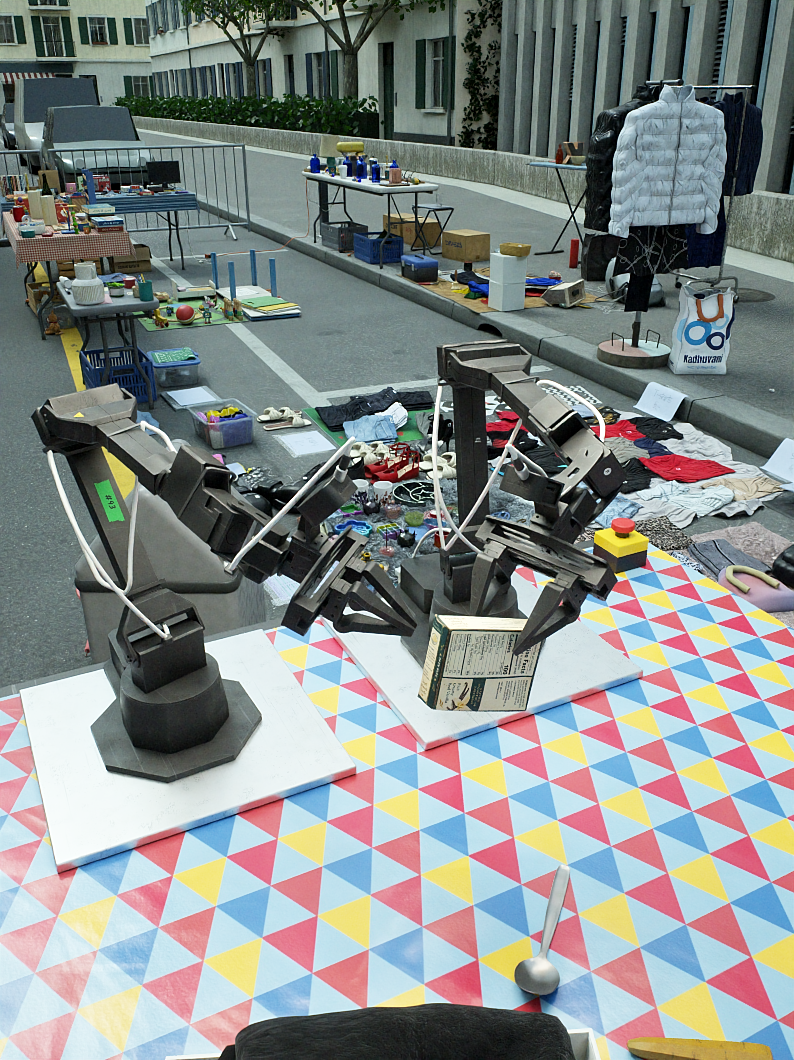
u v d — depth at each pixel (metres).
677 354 5.306
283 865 0.984
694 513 3.785
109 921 0.917
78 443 1.115
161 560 2.027
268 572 0.883
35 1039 0.801
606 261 7.897
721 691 1.267
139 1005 0.831
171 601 1.129
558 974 0.853
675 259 5.333
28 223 6.527
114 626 2.107
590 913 0.924
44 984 0.851
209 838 1.020
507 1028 0.673
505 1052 0.664
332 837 1.021
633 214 4.949
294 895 0.947
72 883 0.961
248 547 0.875
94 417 1.036
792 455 4.260
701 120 4.828
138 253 9.078
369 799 1.076
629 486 4.064
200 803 1.052
